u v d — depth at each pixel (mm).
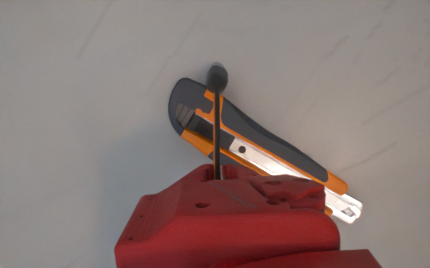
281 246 85
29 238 252
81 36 235
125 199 246
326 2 226
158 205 107
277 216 83
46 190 248
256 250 85
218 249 85
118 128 241
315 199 94
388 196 239
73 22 234
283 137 237
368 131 235
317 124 235
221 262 84
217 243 85
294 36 230
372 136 235
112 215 248
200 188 101
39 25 235
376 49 229
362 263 74
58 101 240
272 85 234
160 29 232
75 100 240
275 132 237
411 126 233
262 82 234
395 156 236
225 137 220
